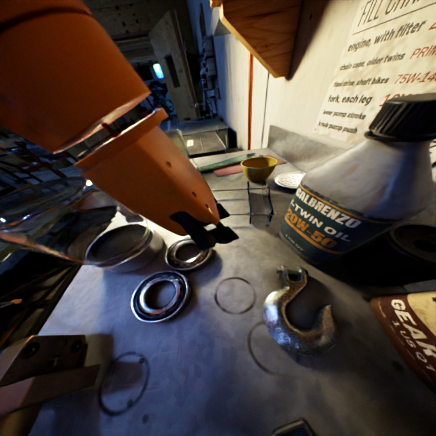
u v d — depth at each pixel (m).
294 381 0.142
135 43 3.746
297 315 0.182
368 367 0.143
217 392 0.142
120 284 0.242
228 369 0.153
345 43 0.258
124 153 0.070
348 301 0.186
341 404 0.129
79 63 0.052
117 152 0.071
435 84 0.175
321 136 0.366
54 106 0.055
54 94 0.053
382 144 0.099
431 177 0.098
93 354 0.176
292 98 0.435
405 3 0.182
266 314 0.177
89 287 0.244
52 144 0.067
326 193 0.136
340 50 0.272
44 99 0.053
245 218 0.328
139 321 0.197
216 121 1.462
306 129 0.411
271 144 0.632
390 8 0.195
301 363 0.150
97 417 0.139
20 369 0.131
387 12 0.199
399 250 0.142
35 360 0.141
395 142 0.094
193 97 2.596
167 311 0.191
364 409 0.126
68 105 0.056
